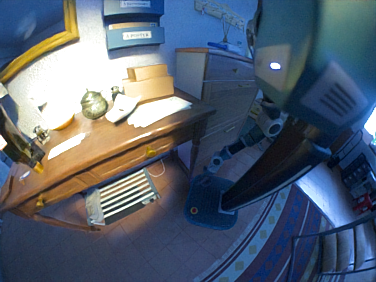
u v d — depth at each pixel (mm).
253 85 718
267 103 301
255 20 113
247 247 564
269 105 299
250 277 369
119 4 167
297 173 185
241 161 1200
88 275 271
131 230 656
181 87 615
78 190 255
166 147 400
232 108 757
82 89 351
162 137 356
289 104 87
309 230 498
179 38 452
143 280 380
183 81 571
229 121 861
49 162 177
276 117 310
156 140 348
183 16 359
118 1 155
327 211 550
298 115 92
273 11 57
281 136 241
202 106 403
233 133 1129
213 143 961
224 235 662
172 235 666
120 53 360
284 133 229
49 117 290
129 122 294
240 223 721
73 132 275
